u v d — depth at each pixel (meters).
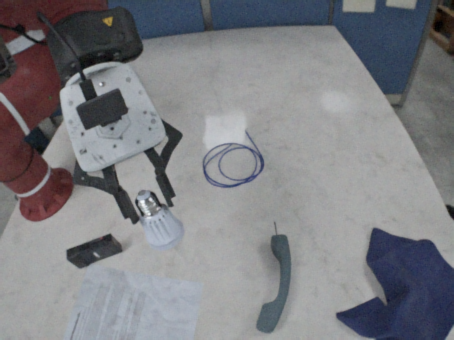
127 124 0.274
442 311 0.443
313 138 0.814
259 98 0.972
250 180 0.727
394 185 0.671
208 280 0.563
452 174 1.475
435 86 2.113
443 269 0.502
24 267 0.603
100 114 0.216
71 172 0.819
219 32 1.427
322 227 0.619
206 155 0.803
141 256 0.612
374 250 0.551
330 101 0.929
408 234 0.575
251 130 0.862
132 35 0.274
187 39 1.405
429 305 0.455
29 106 0.513
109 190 0.283
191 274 0.575
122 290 0.558
